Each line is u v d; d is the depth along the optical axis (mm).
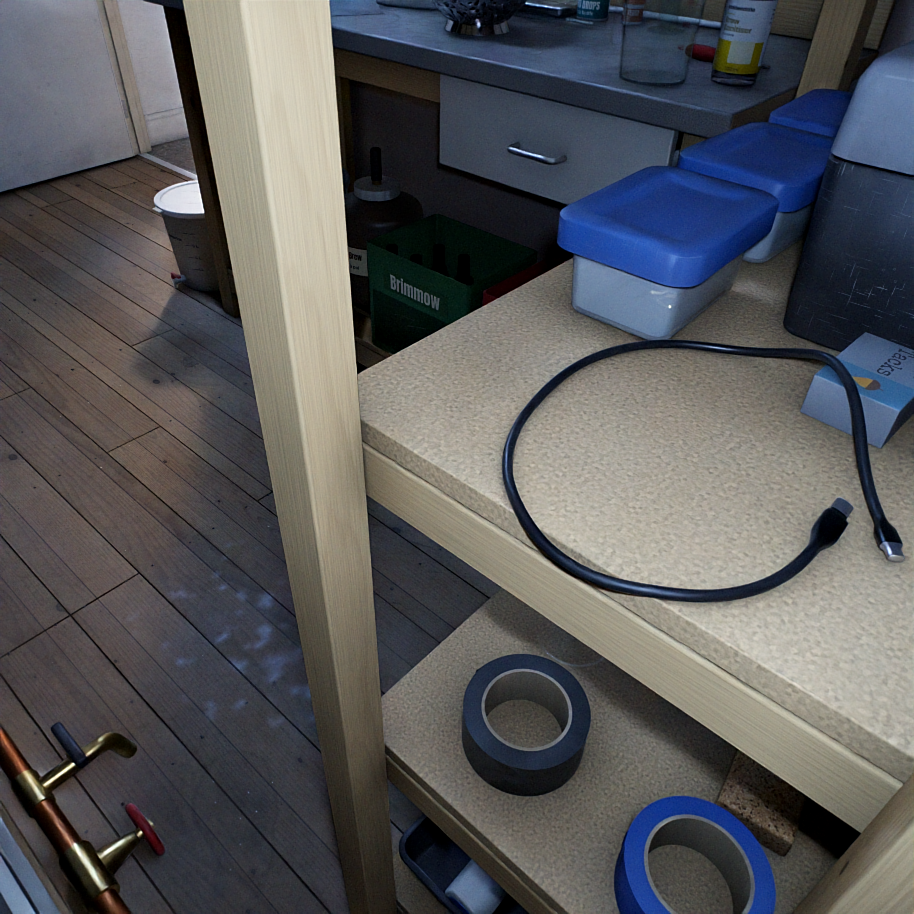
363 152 2351
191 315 2281
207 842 1085
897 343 480
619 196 527
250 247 345
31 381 1987
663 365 493
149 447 1783
